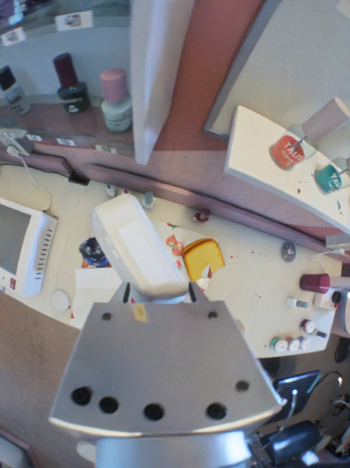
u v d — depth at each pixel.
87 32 0.076
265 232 0.524
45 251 0.362
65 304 0.365
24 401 0.724
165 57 0.085
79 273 0.333
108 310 0.100
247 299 0.478
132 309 0.104
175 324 0.095
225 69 0.126
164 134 0.252
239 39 0.089
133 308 0.105
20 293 0.275
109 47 0.098
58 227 0.399
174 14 0.051
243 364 0.068
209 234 0.484
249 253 0.501
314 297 0.535
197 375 0.063
